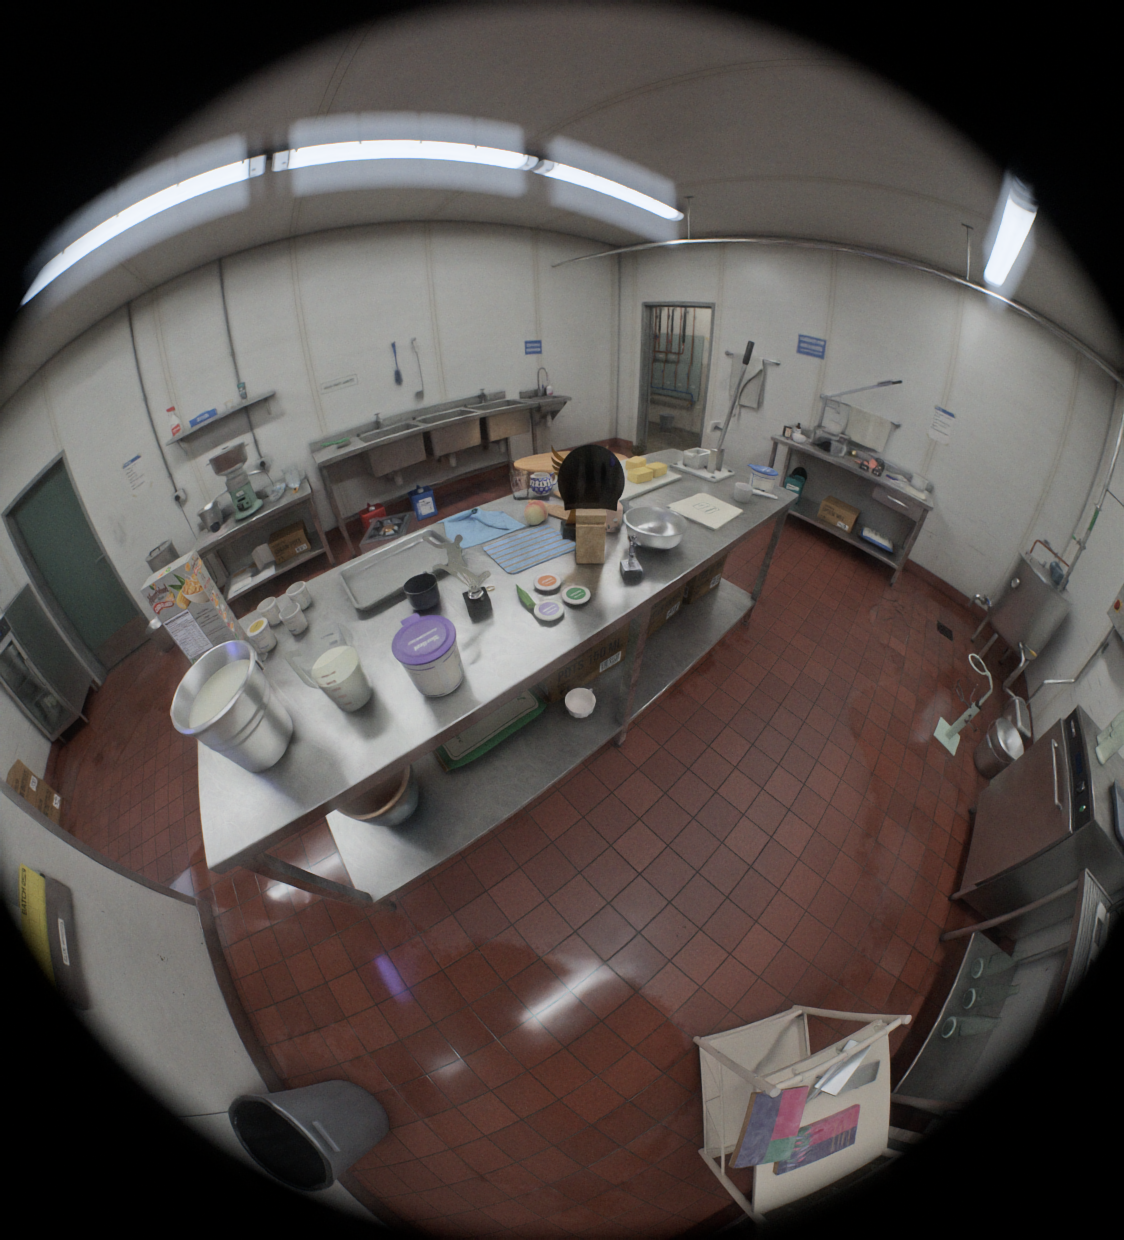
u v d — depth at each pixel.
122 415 1.024
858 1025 0.445
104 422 0.905
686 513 1.224
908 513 1.957
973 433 1.454
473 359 2.979
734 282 2.415
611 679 1.524
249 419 1.918
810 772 1.310
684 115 0.498
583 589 0.890
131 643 1.851
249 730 0.463
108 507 1.233
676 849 1.148
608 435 4.729
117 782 0.990
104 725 1.258
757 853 1.091
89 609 1.365
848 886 0.900
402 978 0.768
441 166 0.976
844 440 2.278
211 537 1.856
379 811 0.852
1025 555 1.132
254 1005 0.495
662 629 1.743
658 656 1.613
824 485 2.938
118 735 1.240
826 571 2.475
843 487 2.779
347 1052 0.485
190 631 0.617
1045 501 1.043
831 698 1.592
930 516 2.139
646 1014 0.698
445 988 0.763
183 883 0.768
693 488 1.435
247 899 0.841
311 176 0.618
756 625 2.031
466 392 3.150
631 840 1.189
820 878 0.958
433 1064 0.528
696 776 1.368
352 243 1.573
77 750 0.991
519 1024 0.684
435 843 1.010
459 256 2.198
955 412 1.514
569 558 1.023
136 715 1.407
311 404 2.248
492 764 1.240
